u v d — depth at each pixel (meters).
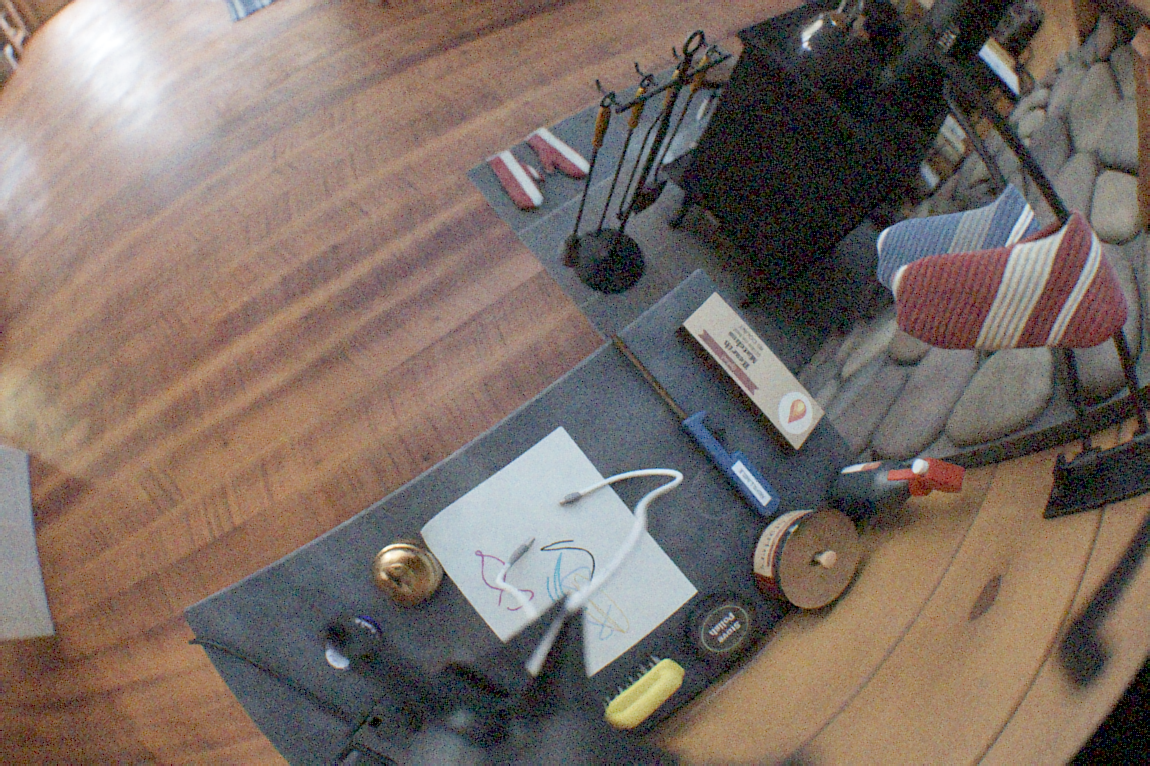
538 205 1.512
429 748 0.099
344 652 0.126
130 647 0.772
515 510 0.488
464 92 1.778
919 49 0.666
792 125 0.880
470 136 1.669
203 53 1.986
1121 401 0.123
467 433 1.204
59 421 1.103
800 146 0.893
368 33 1.979
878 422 0.589
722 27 2.084
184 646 0.825
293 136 1.676
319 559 0.449
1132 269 0.157
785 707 0.254
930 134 0.749
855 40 0.680
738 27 2.100
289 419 1.198
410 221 1.500
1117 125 0.230
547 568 0.456
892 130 0.738
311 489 1.112
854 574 0.376
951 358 0.491
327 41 1.961
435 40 1.942
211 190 1.561
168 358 1.255
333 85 1.809
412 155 1.626
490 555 0.462
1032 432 0.239
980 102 0.188
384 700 0.367
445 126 1.691
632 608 0.431
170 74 1.924
